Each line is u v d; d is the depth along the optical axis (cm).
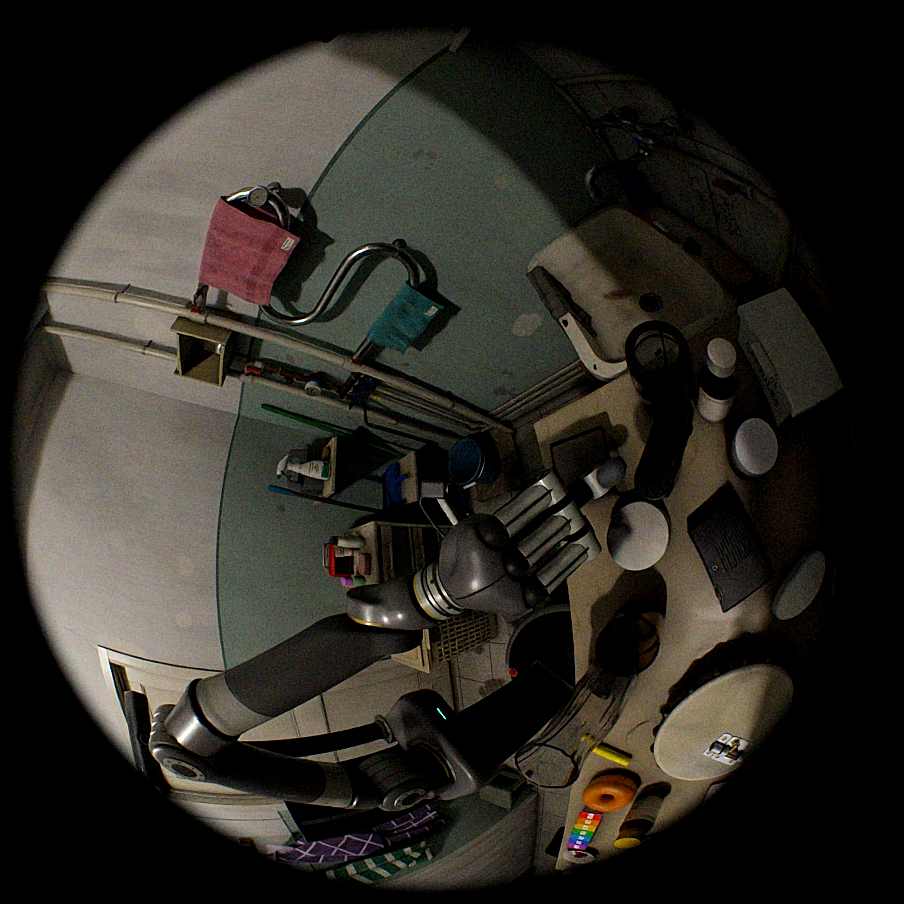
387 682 118.6
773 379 11.4
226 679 14.9
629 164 16.8
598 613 28.6
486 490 156.2
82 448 41.2
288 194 36.1
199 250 38.4
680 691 14.1
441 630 106.5
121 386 63.5
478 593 18.5
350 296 72.0
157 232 24.1
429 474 194.5
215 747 8.6
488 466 140.8
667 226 28.2
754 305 11.0
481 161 35.9
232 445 108.3
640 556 23.9
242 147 17.8
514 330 92.8
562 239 52.0
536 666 80.8
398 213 49.1
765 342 10.8
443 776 25.7
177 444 86.1
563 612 84.5
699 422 23.0
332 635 21.8
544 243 58.4
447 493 25.2
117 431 60.2
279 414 122.3
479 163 36.4
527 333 94.3
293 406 118.7
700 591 18.6
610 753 15.8
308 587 110.4
